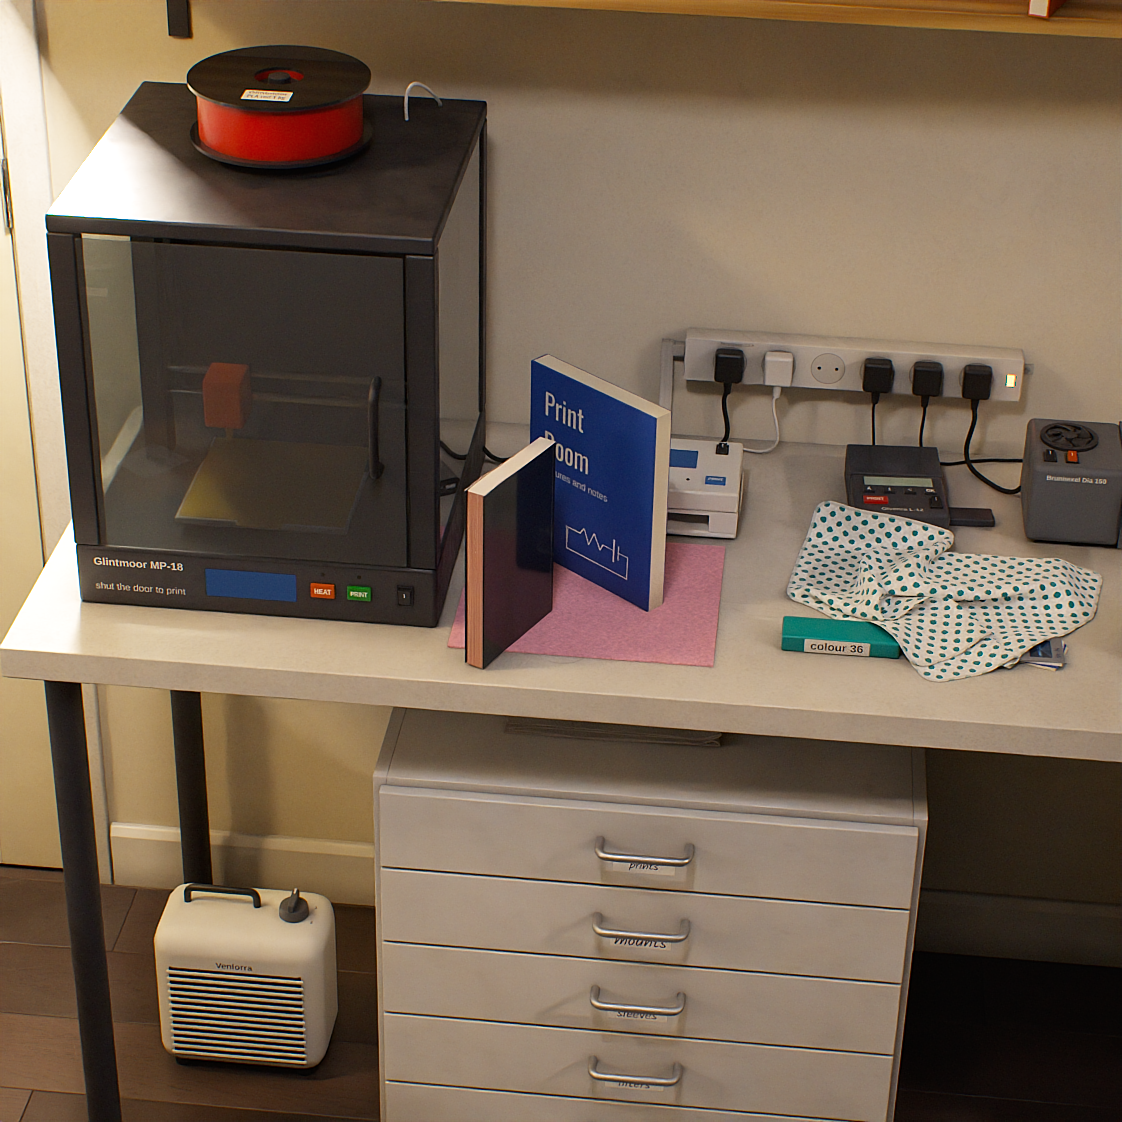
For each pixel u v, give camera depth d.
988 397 3.012
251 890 3.179
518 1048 2.957
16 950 3.451
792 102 2.909
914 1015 3.379
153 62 2.963
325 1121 3.177
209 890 3.182
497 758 2.834
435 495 2.645
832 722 2.618
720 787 2.796
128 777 3.500
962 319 3.025
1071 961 3.479
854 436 3.119
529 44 2.906
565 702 2.639
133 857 3.553
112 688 3.426
